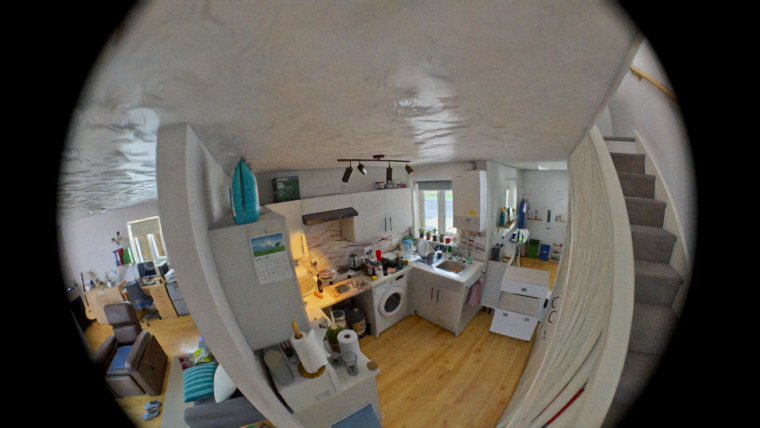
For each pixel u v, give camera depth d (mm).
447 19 160
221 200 948
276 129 589
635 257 430
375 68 305
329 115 551
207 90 227
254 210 619
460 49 225
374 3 139
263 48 184
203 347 1220
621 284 163
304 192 2134
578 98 259
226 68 194
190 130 340
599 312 229
